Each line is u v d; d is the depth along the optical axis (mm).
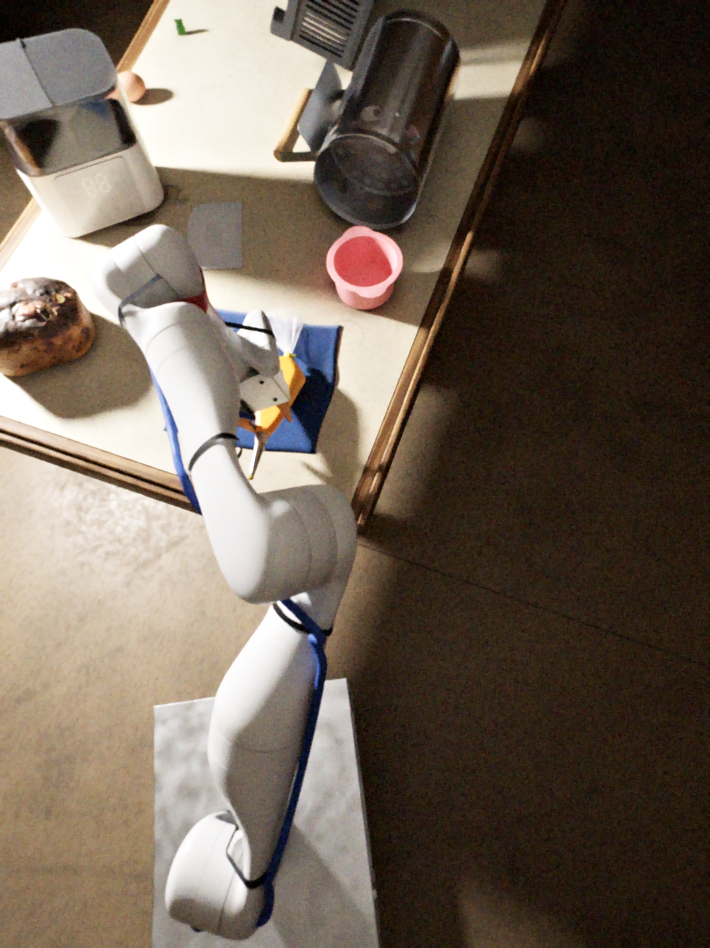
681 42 2343
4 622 1655
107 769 1528
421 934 1407
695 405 1849
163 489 983
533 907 1422
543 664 1598
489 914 1418
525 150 2202
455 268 1074
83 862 1465
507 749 1531
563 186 2144
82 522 1747
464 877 1441
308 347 1062
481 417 1845
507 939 1404
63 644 1632
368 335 1070
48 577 1694
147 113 1253
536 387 1877
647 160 2174
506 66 1284
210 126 1241
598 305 1975
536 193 2135
